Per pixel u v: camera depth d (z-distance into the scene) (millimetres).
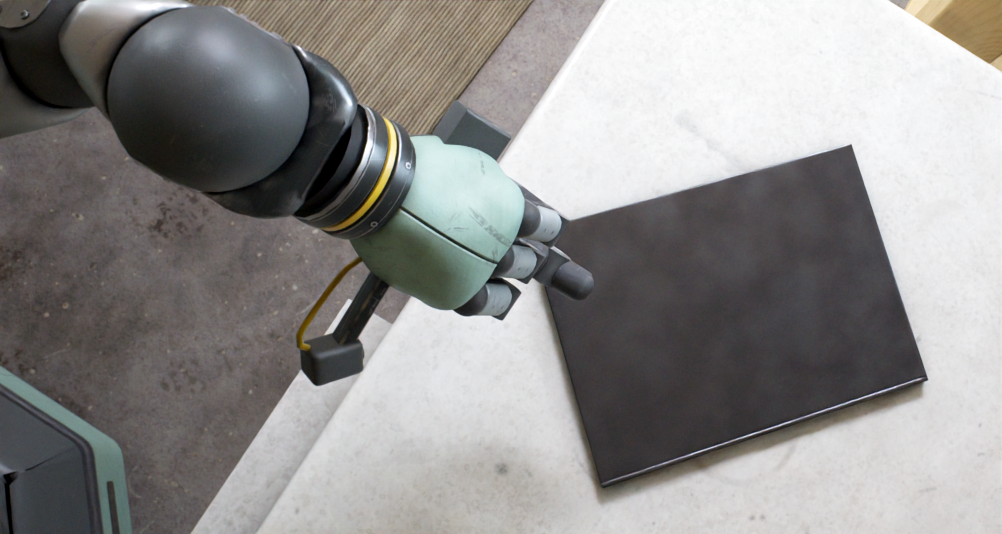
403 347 772
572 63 835
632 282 799
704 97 845
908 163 865
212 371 1536
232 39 486
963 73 888
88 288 1527
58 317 1514
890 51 880
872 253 835
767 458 803
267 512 757
